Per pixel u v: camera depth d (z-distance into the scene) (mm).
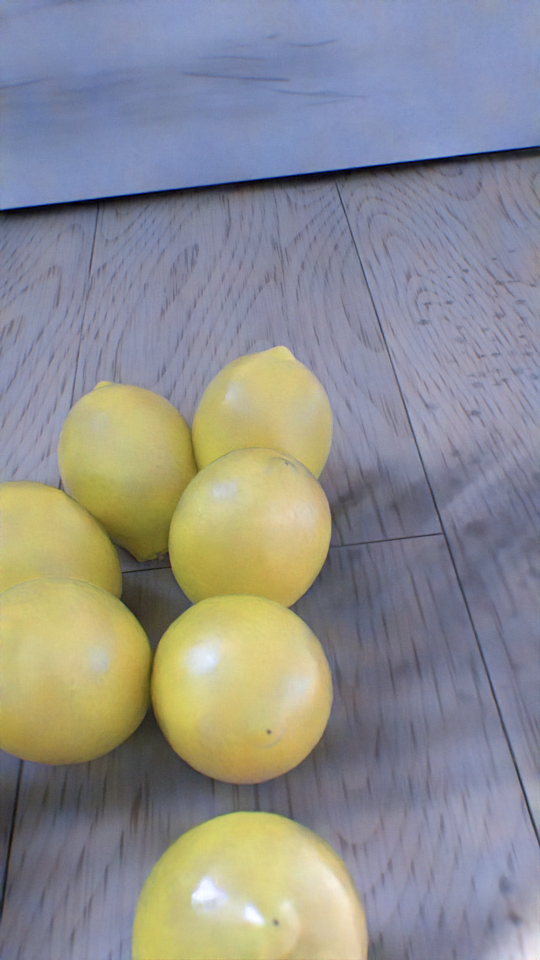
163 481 362
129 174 625
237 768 270
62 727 269
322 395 371
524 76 601
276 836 219
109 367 501
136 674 285
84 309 551
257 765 270
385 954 265
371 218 603
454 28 575
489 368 470
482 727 317
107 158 615
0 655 264
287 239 592
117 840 298
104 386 383
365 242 580
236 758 268
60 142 605
